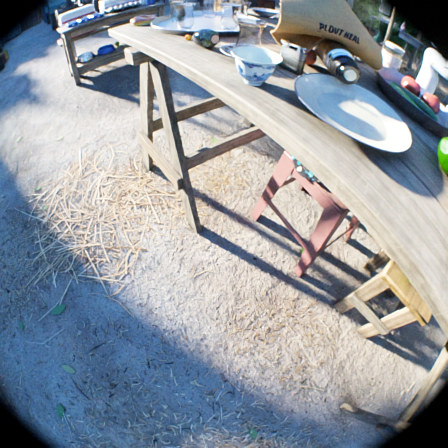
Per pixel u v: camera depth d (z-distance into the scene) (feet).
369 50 1.187
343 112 1.161
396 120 1.128
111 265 3.211
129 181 3.927
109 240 3.399
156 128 3.276
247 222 3.632
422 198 0.898
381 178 0.934
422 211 0.857
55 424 1.912
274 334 2.824
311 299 3.069
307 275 3.242
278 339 2.797
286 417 2.243
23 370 2.247
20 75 7.280
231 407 2.338
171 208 3.710
